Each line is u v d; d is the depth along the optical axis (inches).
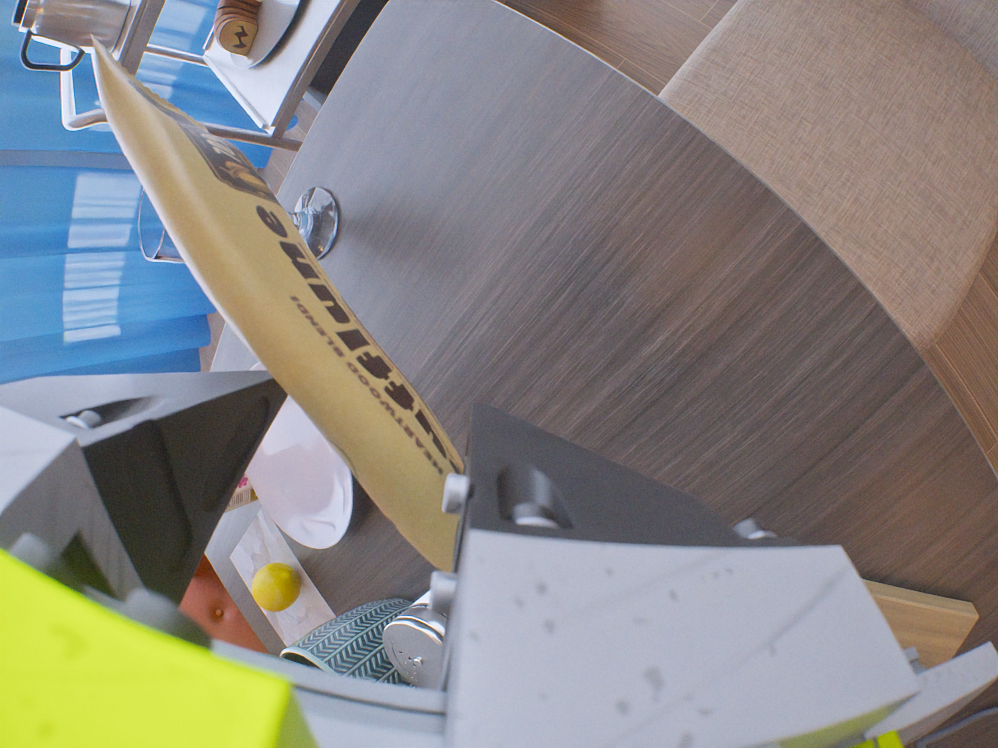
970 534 6.65
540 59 10.46
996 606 6.07
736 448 9.67
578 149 10.45
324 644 12.29
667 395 10.35
